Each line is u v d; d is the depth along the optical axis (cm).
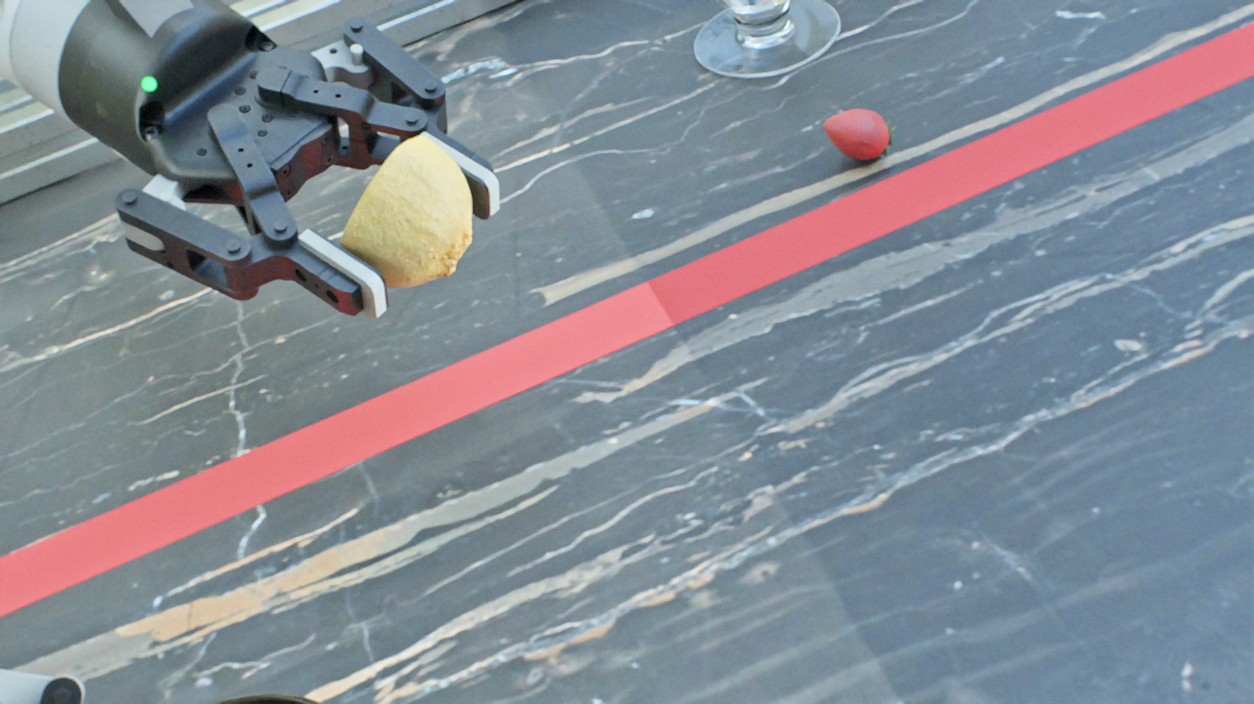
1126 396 60.6
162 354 76.0
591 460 64.6
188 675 61.2
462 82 87.5
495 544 62.5
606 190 77.4
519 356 70.1
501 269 74.8
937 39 80.2
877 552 58.0
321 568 63.6
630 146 79.6
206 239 62.5
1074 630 53.7
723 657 56.2
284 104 66.7
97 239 84.5
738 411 64.7
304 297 76.7
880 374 64.4
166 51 65.0
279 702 37.8
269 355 74.1
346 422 69.5
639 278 72.1
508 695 57.1
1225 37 75.0
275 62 68.3
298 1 89.5
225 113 65.3
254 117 66.4
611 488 63.2
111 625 64.0
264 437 70.1
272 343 74.7
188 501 68.2
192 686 60.7
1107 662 52.6
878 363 64.8
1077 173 70.5
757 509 60.7
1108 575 55.0
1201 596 53.6
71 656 63.3
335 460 68.0
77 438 73.0
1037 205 69.5
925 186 72.1
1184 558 54.8
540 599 59.9
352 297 62.1
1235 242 65.2
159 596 64.6
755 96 80.2
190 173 64.9
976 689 53.0
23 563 67.7
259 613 62.7
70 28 66.4
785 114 78.6
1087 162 70.8
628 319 70.2
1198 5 77.3
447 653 59.1
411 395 69.8
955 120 75.1
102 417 73.6
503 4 92.1
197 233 62.7
